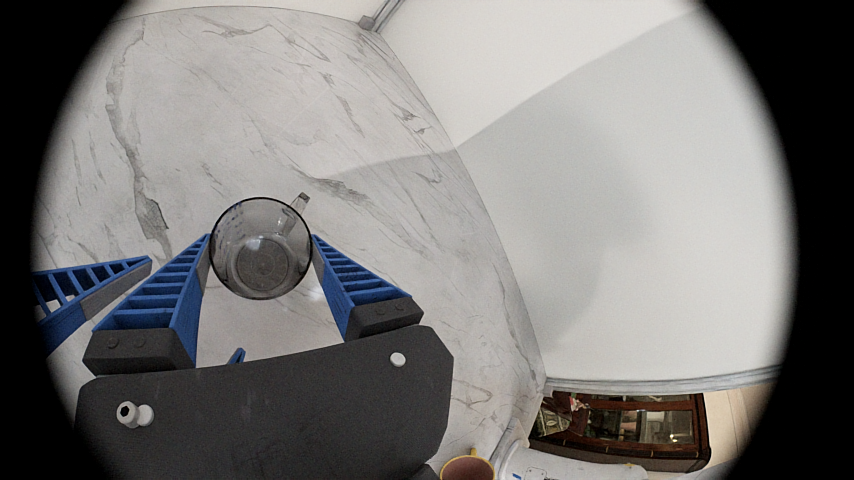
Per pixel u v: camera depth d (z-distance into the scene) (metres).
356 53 0.309
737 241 0.120
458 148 0.438
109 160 0.069
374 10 0.314
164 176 0.114
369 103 0.304
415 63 0.381
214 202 0.149
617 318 0.352
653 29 0.094
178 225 0.123
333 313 0.110
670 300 0.251
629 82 0.172
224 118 0.157
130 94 0.073
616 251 0.311
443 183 0.382
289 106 0.212
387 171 0.299
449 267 0.343
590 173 0.291
